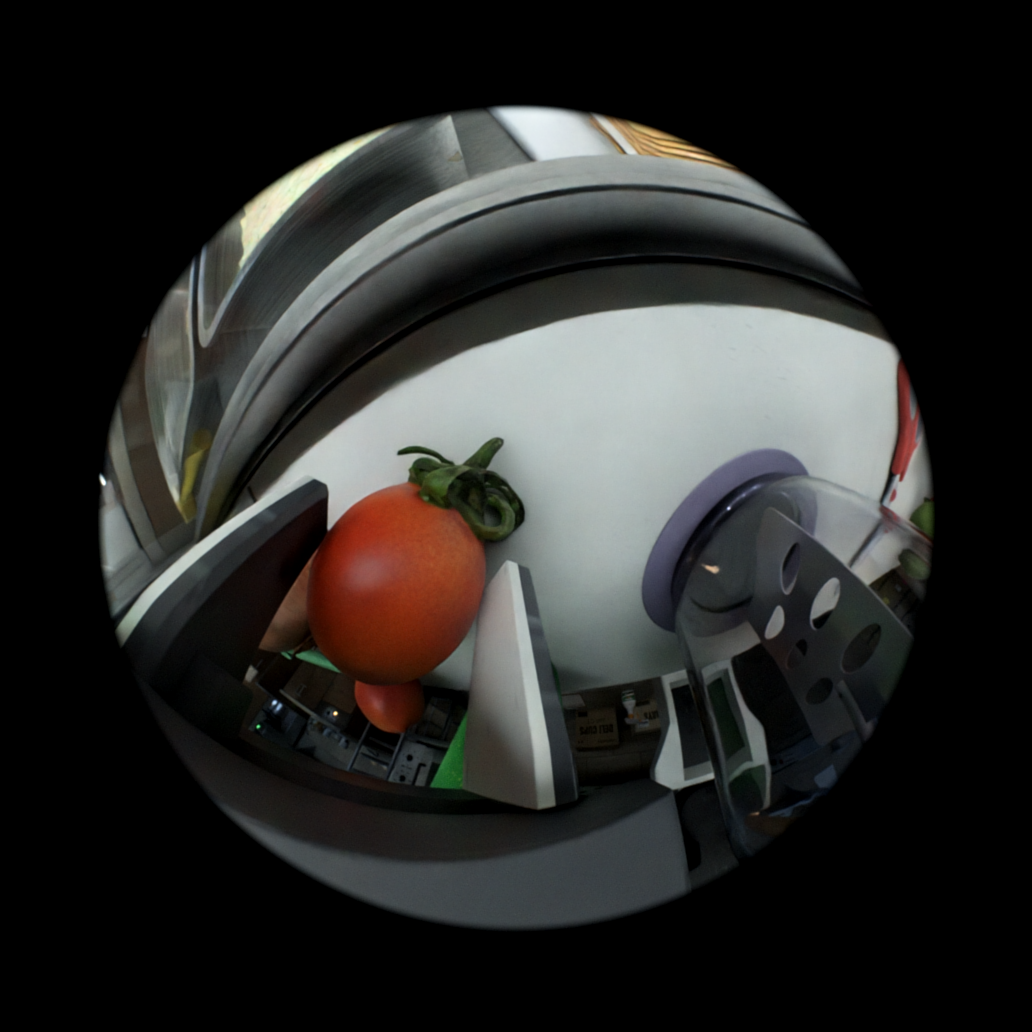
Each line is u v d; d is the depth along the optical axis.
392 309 0.052
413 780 0.749
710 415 0.063
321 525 0.053
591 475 0.081
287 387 0.060
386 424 0.081
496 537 0.068
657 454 0.074
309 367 0.058
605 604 0.110
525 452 0.081
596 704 1.281
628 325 0.055
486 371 0.069
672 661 0.132
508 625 0.051
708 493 0.075
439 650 0.053
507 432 0.078
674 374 0.060
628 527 0.089
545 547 0.098
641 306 0.051
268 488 0.107
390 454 0.087
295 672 1.717
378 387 0.074
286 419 0.083
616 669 0.140
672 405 0.065
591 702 1.265
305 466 0.095
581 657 0.135
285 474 0.100
